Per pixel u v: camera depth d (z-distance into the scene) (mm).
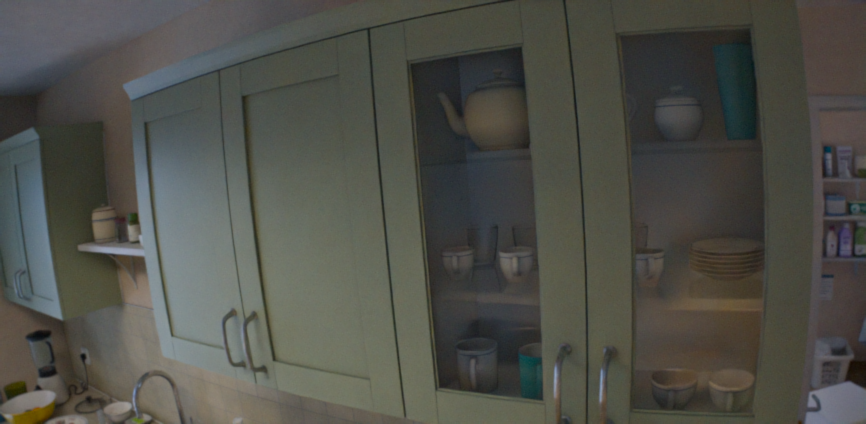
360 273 1053
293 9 1465
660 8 730
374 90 980
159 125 1321
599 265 835
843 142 3552
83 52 1873
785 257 694
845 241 3486
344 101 1014
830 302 3754
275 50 1079
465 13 877
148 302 2033
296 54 1055
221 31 1617
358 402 1108
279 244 1156
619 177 802
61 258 1865
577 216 841
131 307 2099
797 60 645
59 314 1864
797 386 701
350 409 1559
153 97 1311
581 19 790
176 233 1338
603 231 825
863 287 3602
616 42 772
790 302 697
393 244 1007
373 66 974
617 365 841
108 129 2036
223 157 1195
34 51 1670
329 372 1135
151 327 2036
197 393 1943
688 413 796
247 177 1165
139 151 1371
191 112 1247
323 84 1042
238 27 1578
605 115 798
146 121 1339
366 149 1006
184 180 1291
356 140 1014
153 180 1363
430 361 1007
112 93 1994
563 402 894
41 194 1804
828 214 3556
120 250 1730
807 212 670
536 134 853
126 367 2227
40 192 1808
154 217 1383
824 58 2018
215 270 1277
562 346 879
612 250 822
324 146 1061
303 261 1129
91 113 2108
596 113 804
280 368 1205
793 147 668
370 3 932
